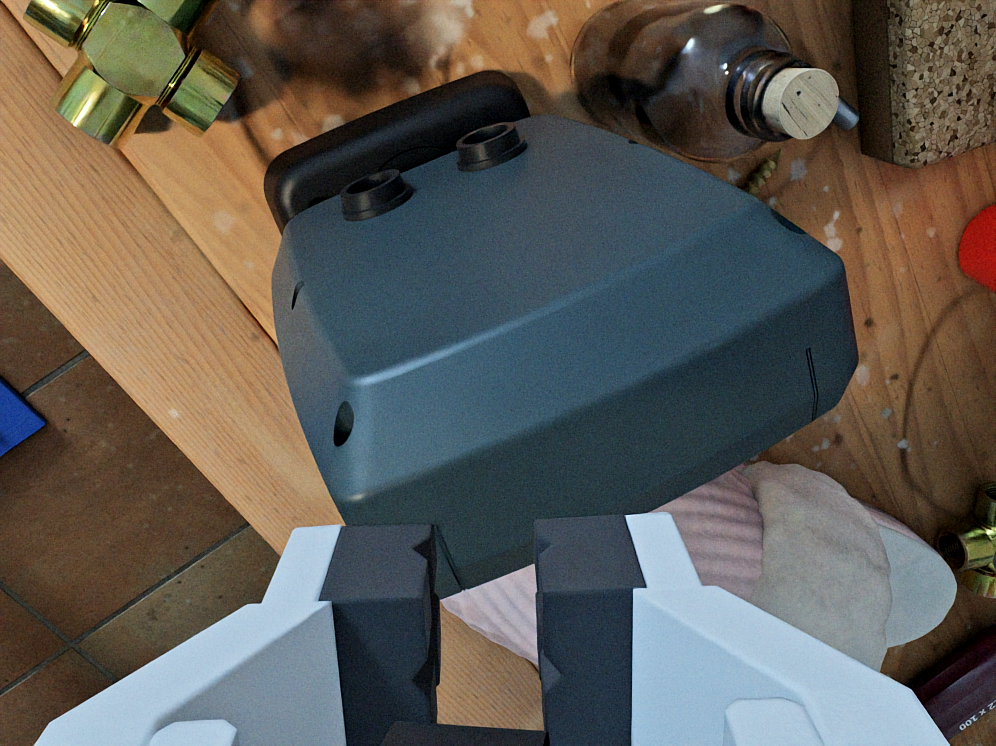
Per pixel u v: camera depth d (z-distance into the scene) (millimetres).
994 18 292
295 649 77
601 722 86
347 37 262
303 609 79
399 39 267
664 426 151
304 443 307
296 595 82
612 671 84
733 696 71
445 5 268
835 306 158
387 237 206
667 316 150
